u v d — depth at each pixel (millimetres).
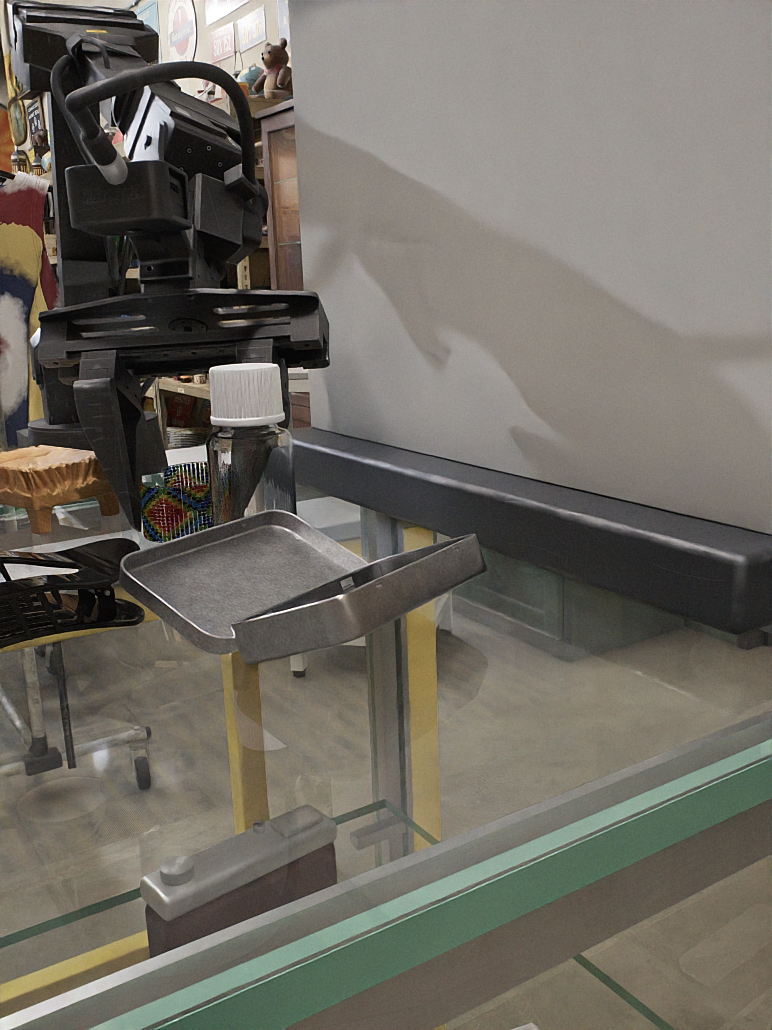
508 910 217
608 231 403
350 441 597
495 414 485
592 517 398
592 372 424
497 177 456
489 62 448
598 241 409
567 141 415
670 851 245
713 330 366
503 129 447
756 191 342
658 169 376
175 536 494
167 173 434
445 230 496
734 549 345
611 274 405
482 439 497
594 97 398
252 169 515
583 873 228
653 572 371
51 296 1952
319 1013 194
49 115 840
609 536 388
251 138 493
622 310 403
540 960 226
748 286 351
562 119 415
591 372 424
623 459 416
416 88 498
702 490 383
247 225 533
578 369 431
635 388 404
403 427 558
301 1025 192
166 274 496
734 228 352
